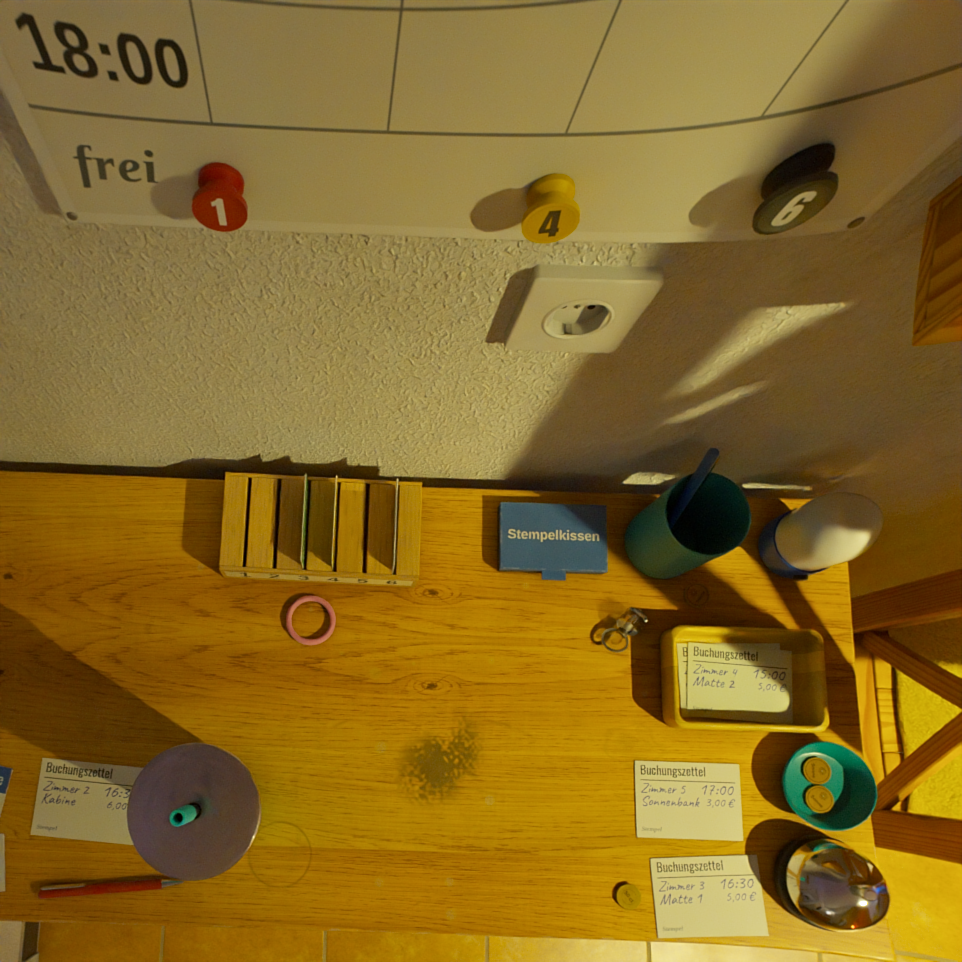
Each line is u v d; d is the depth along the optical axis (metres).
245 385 0.631
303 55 0.326
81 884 0.720
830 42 0.339
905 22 0.340
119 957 1.439
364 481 0.753
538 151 0.369
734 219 0.414
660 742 0.753
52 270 0.490
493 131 0.358
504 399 0.640
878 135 0.380
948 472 0.784
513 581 0.776
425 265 0.471
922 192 0.431
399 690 0.758
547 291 0.476
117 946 1.442
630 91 0.342
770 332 0.535
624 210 0.405
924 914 1.469
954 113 0.379
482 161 0.375
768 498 0.793
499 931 0.724
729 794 0.745
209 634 0.764
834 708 0.760
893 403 0.640
